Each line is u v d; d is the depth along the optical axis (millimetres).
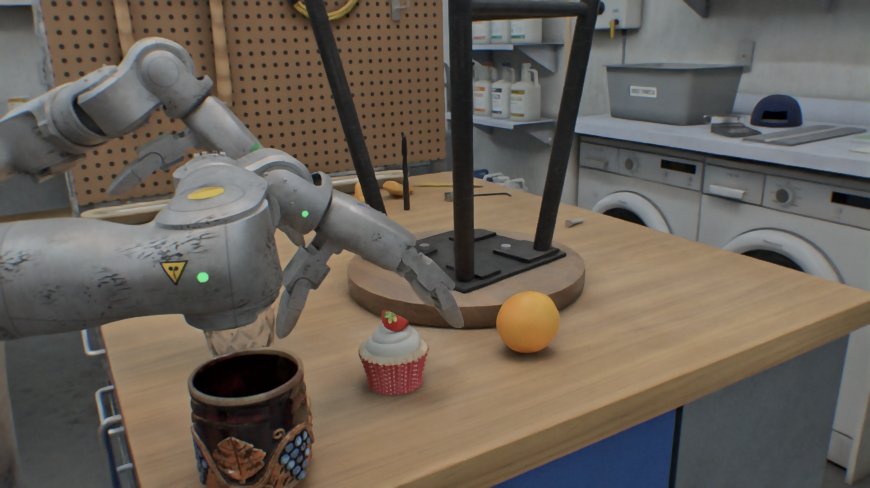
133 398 643
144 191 1368
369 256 546
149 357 728
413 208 1348
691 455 749
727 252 1031
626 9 2937
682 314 807
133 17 1277
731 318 792
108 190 611
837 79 2305
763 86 2550
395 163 1653
